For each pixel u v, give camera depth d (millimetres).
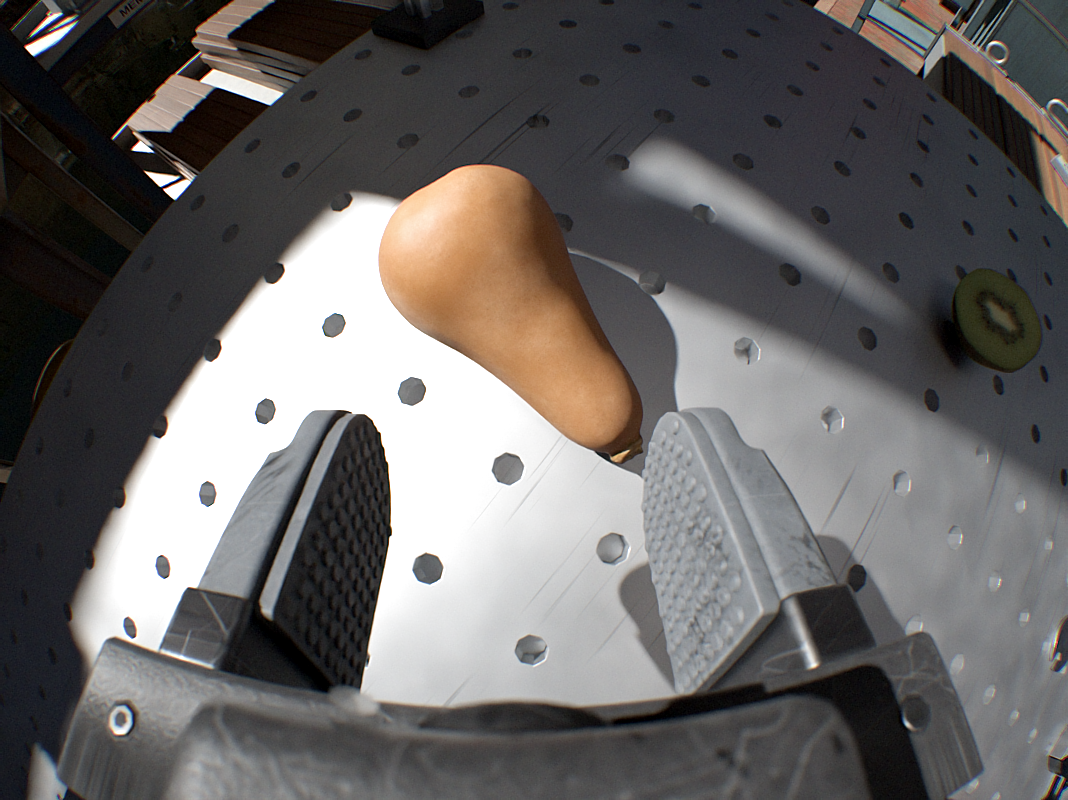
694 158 209
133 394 192
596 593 162
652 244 196
